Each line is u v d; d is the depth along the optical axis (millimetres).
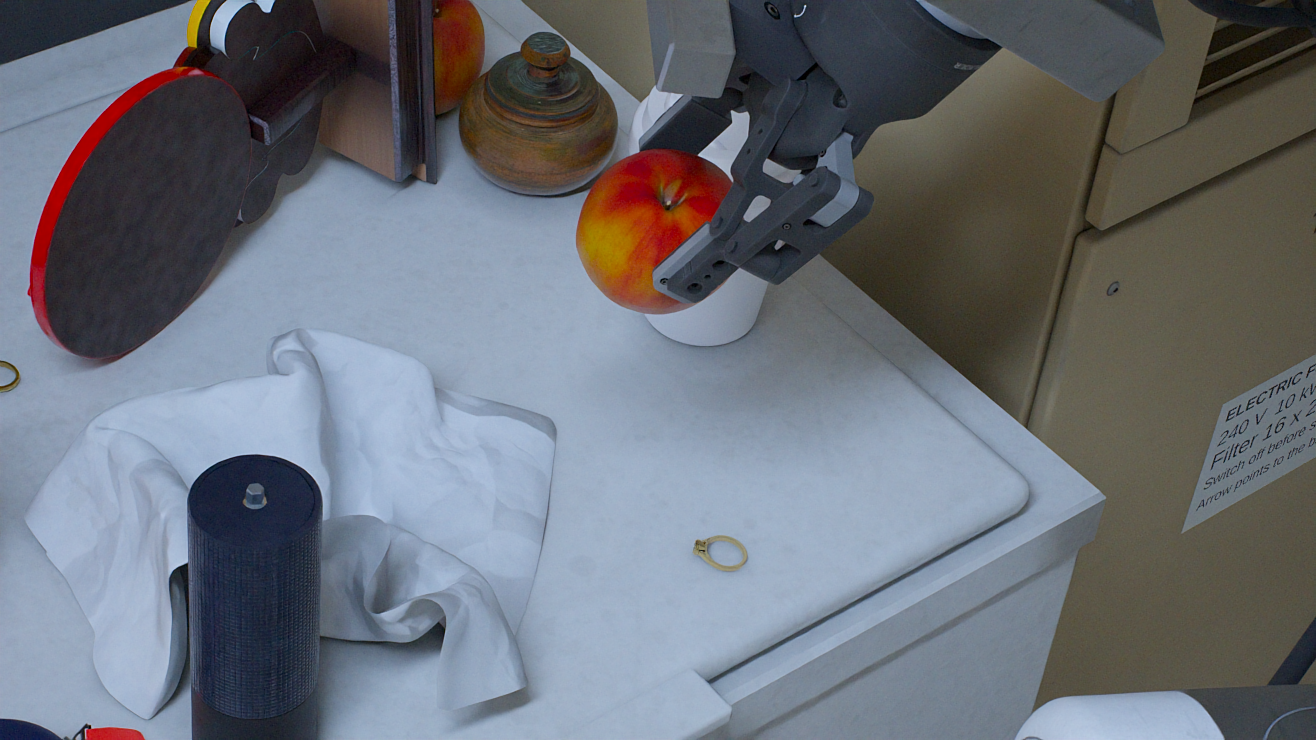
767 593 1270
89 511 1233
